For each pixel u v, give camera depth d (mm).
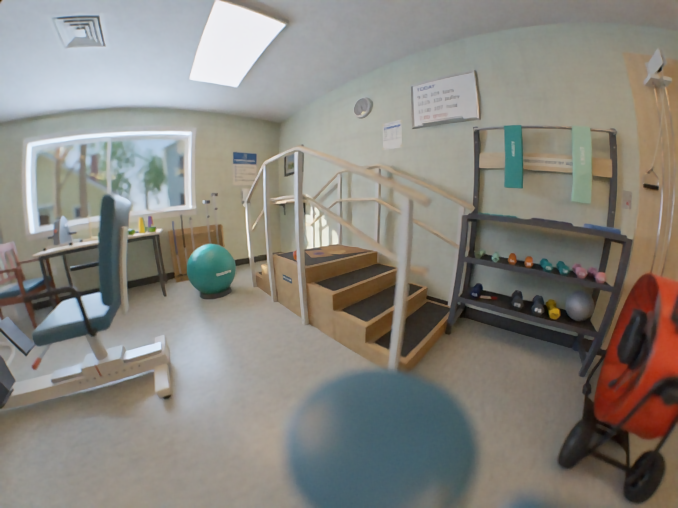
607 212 755
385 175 1952
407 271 873
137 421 529
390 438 267
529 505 82
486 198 1360
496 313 1431
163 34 736
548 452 437
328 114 2323
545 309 1051
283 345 1298
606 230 628
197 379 894
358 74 1840
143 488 283
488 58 1019
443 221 1643
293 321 1608
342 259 1719
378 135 1906
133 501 220
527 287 1238
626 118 493
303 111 2656
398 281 893
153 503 253
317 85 2059
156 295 1857
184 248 2400
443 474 196
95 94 919
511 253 1198
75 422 336
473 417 719
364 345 1181
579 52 543
